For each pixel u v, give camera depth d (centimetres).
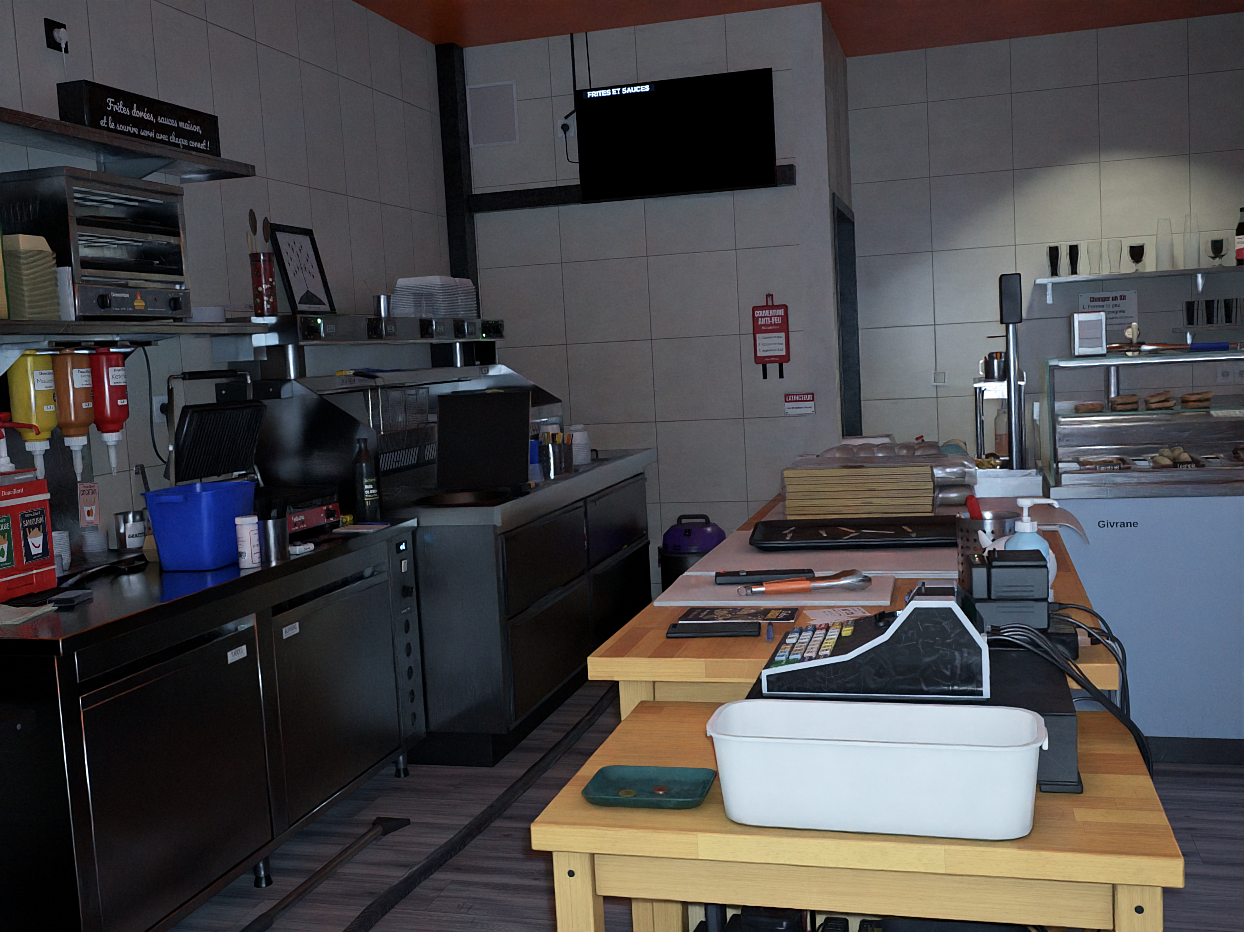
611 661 206.6
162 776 290.9
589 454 540.5
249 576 323.7
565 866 157.8
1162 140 660.6
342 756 373.1
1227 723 386.4
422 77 604.5
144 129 367.3
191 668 302.9
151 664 295.9
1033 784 143.1
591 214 620.4
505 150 628.9
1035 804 153.6
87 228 326.5
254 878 346.4
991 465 412.6
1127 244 670.4
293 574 348.8
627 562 569.8
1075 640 186.9
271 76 472.3
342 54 527.0
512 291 635.6
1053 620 195.9
